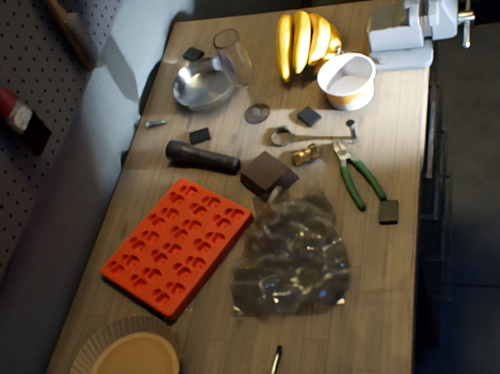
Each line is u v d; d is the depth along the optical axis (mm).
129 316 1208
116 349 1215
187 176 1418
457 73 2578
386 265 1163
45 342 1238
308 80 1485
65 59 1269
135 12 1567
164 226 1326
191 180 1408
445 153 1762
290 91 1481
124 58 1514
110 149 1449
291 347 1123
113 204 1430
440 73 2602
